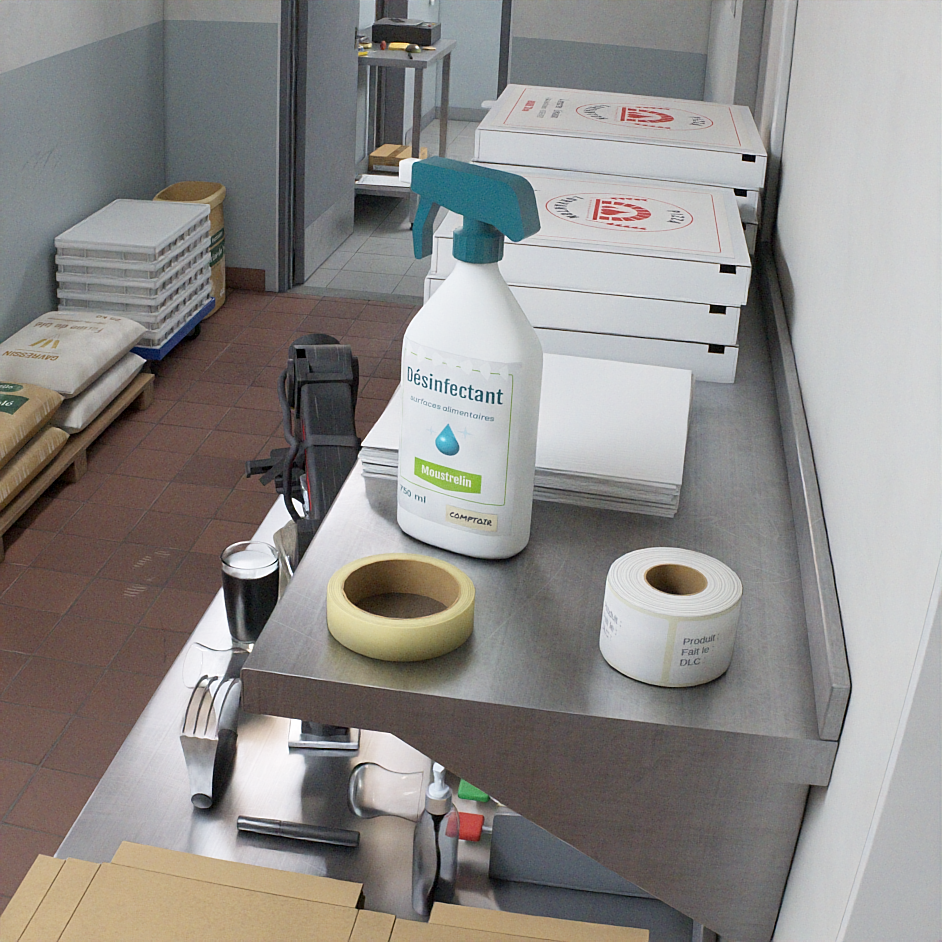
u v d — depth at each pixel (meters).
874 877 0.633
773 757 0.767
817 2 1.262
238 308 5.700
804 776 0.769
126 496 4.069
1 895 2.483
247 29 5.440
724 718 0.775
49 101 4.529
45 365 4.115
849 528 0.822
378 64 6.576
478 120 9.743
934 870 0.626
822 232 1.105
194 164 5.730
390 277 6.181
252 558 1.726
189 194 5.622
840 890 0.681
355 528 0.968
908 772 0.604
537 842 1.341
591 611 0.880
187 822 1.425
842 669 0.754
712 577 0.822
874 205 0.841
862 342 0.846
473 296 0.869
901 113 0.761
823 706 0.757
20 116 4.328
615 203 1.389
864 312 0.849
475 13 9.417
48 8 4.394
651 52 5.219
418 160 0.875
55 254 4.771
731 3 3.203
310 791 1.489
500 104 1.670
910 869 0.628
